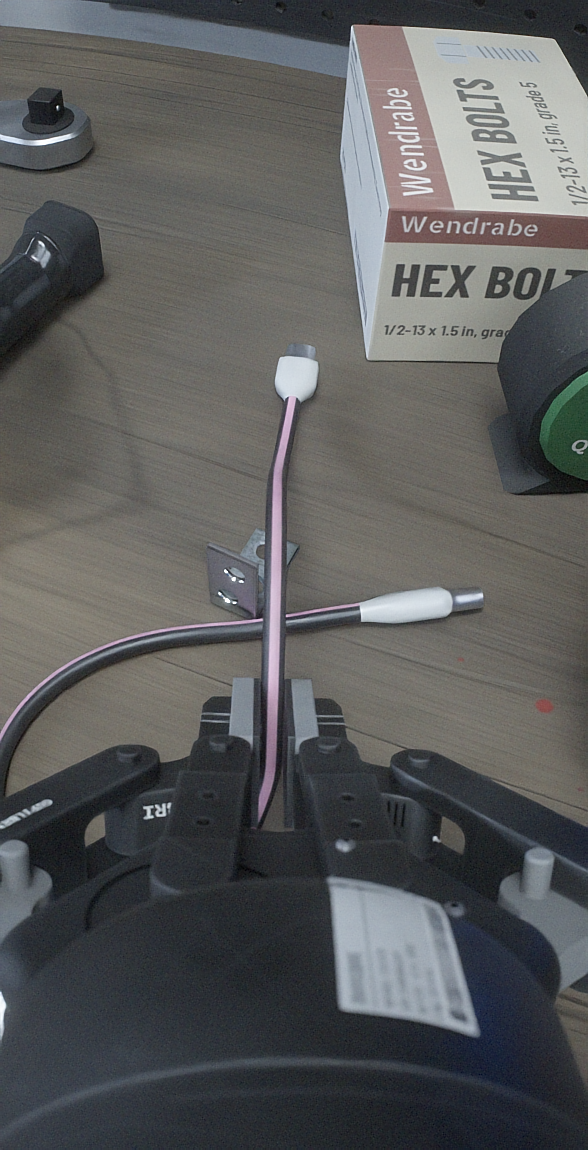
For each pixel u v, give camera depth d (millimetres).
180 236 382
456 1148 65
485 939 101
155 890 130
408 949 91
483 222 289
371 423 328
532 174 298
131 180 403
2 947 128
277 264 373
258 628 276
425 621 286
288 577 293
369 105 319
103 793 170
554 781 259
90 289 363
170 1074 73
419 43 348
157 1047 77
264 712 226
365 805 158
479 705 271
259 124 431
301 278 368
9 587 289
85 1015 85
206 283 366
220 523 304
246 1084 70
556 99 328
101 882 143
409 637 283
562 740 266
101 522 303
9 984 121
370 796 161
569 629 286
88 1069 77
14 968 123
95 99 443
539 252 300
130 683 273
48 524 302
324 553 298
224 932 92
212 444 321
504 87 331
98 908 136
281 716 227
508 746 265
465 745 265
